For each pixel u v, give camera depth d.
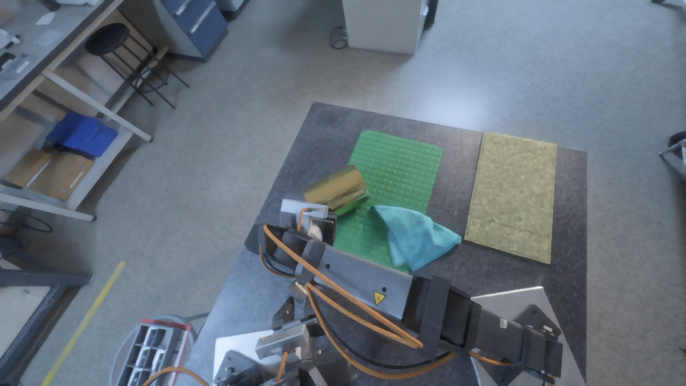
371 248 0.686
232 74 2.504
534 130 1.808
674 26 2.001
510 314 0.569
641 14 2.095
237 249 1.757
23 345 1.557
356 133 0.847
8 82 1.455
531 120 1.843
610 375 1.229
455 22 2.362
